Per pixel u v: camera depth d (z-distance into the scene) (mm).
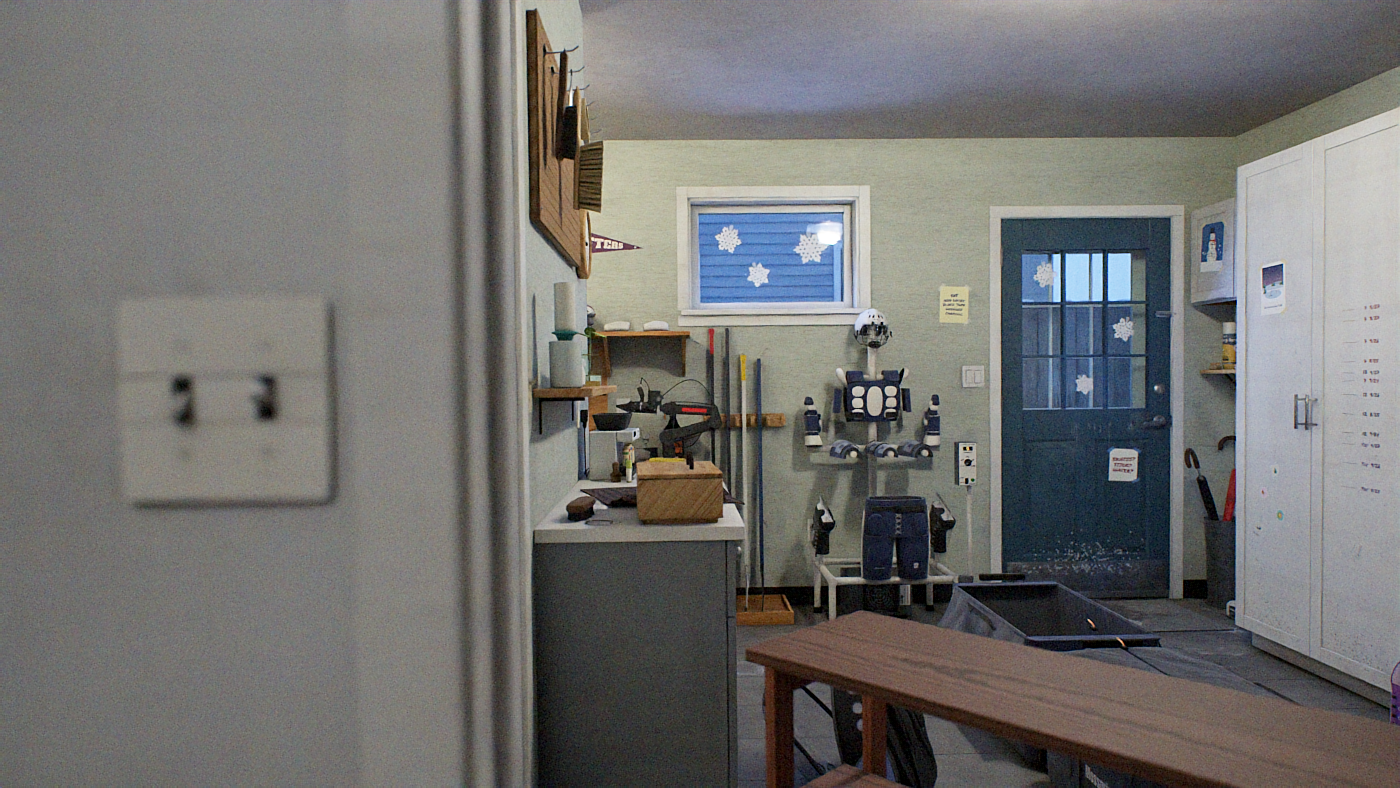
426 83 483
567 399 1929
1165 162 4669
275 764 503
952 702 1103
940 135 4576
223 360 490
